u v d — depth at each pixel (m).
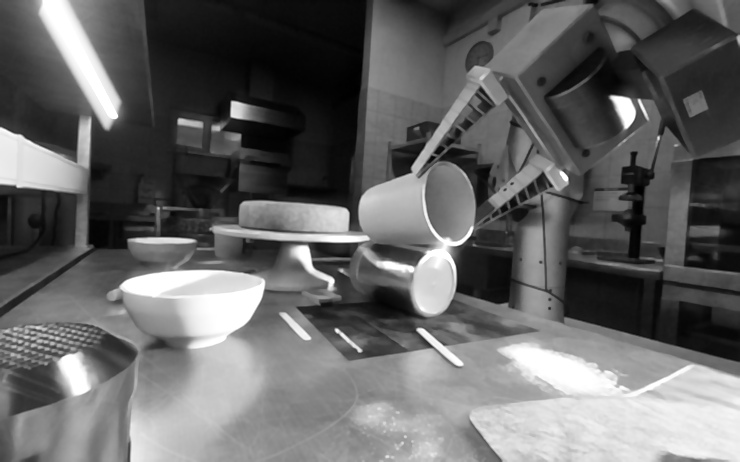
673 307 1.311
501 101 0.267
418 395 0.285
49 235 1.187
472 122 0.278
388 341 0.405
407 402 0.273
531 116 0.279
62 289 0.546
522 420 0.253
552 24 0.251
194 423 0.229
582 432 0.241
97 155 4.155
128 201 4.343
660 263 1.747
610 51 0.244
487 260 2.203
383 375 0.317
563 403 0.281
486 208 0.329
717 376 0.360
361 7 3.455
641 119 0.273
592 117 0.247
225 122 4.427
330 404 0.263
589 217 2.270
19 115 2.494
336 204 5.540
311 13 3.612
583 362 0.375
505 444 0.223
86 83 0.749
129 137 4.311
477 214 0.333
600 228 2.210
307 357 0.347
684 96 0.184
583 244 2.274
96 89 0.785
